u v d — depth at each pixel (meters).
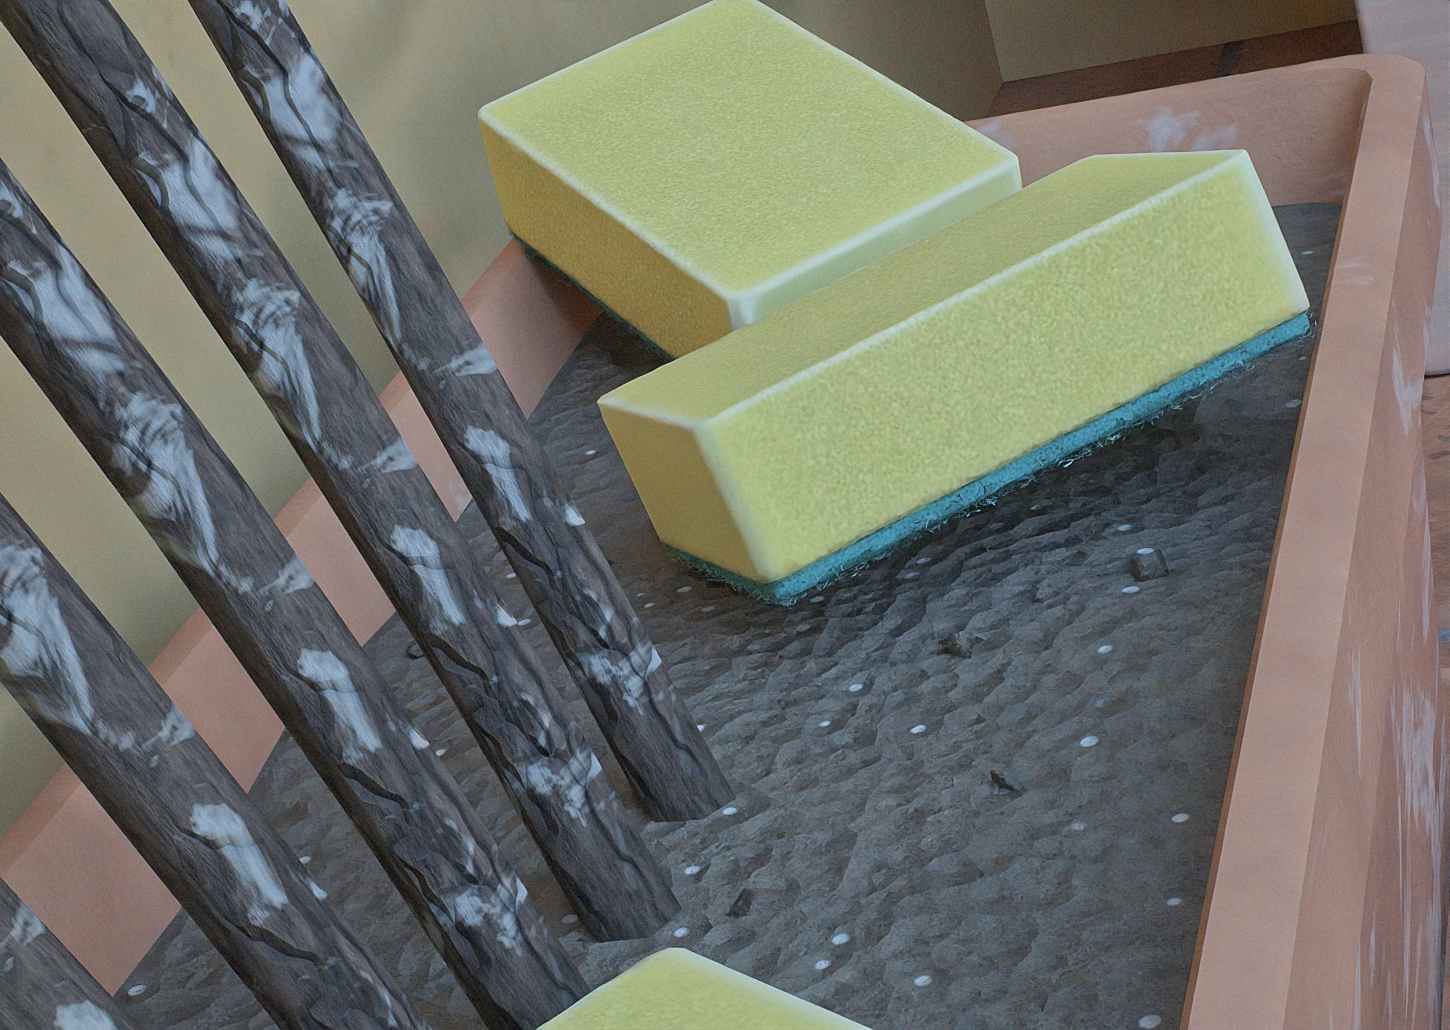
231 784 0.342
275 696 0.373
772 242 0.557
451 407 0.427
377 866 0.452
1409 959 0.532
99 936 0.437
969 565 0.493
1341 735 0.389
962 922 0.394
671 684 0.437
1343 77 0.603
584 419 0.601
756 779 0.445
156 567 0.571
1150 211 0.473
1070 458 0.527
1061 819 0.413
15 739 0.520
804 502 0.462
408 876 0.378
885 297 0.491
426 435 0.567
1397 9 0.849
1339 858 0.376
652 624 0.503
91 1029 0.307
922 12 1.170
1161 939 0.380
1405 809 0.540
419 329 0.425
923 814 0.421
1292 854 0.348
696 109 0.600
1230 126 0.613
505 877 0.383
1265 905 0.337
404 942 0.430
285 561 0.370
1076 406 0.473
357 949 0.350
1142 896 0.391
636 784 0.437
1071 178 0.523
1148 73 1.245
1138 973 0.375
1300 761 0.366
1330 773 0.375
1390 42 0.853
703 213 0.569
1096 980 0.376
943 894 0.401
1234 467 0.506
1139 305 0.474
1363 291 0.494
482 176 0.741
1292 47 1.228
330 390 0.394
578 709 0.477
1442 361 0.891
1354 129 0.601
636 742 0.435
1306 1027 0.336
